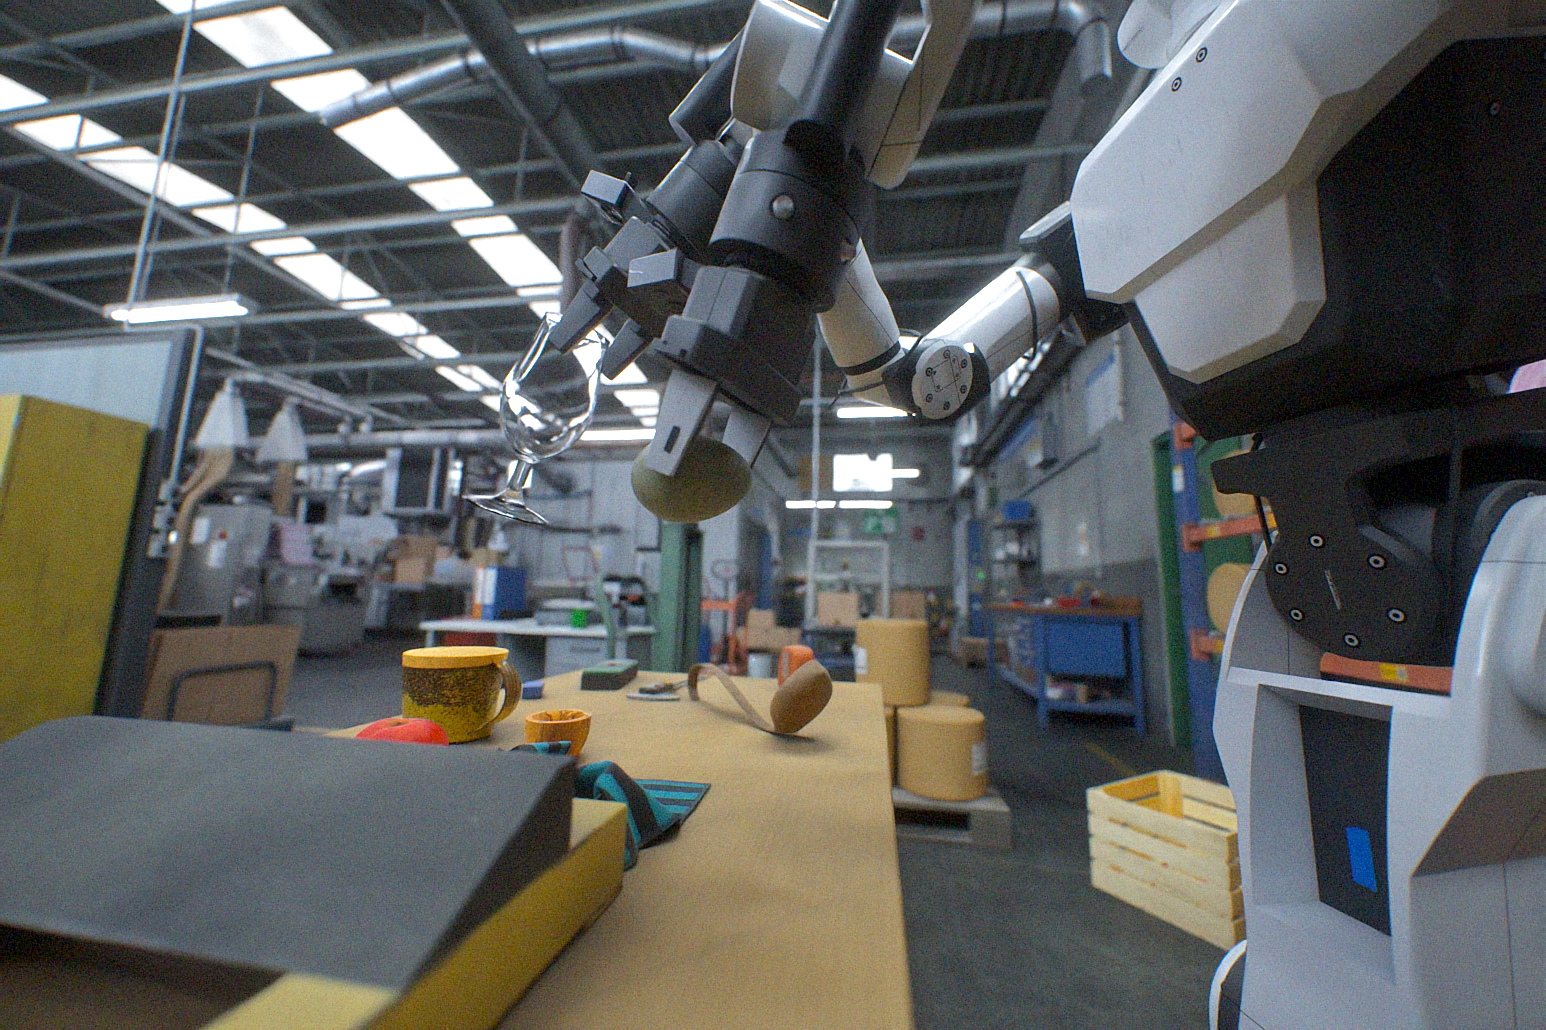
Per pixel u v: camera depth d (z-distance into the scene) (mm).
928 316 10327
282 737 269
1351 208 331
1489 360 335
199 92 4469
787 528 15123
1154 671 3855
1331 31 315
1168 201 419
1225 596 2247
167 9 5189
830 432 13654
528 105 3663
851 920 274
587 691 862
